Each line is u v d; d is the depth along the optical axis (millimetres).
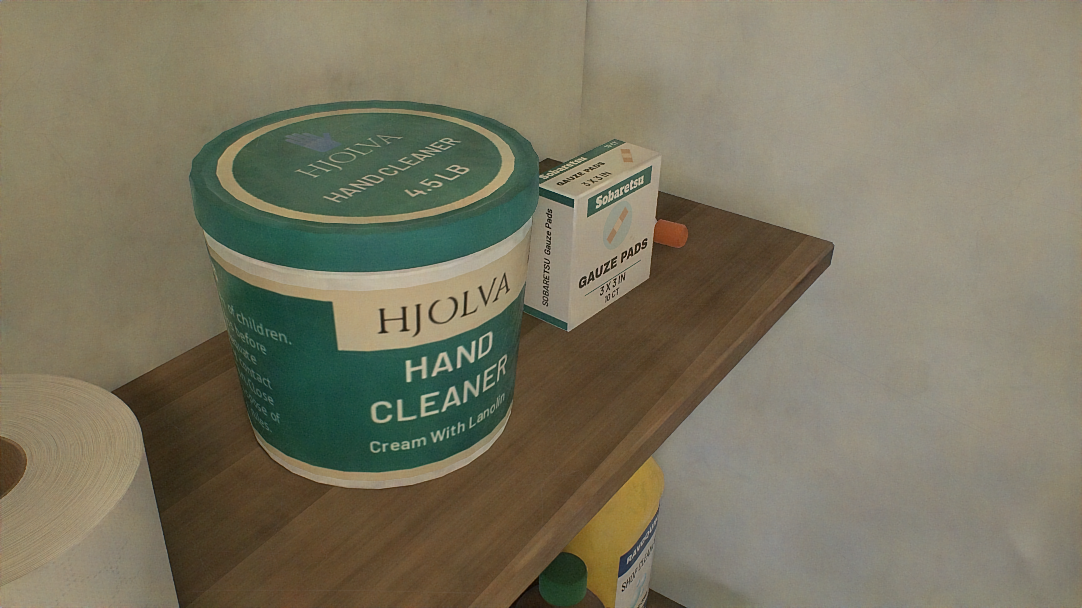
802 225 740
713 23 714
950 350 714
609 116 799
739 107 730
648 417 498
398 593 394
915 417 753
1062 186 625
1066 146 614
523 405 504
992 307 683
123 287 490
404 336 398
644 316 582
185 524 423
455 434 443
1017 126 626
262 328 404
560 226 535
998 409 712
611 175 547
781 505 863
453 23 638
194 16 475
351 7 559
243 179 408
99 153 456
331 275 379
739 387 836
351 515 431
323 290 381
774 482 857
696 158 769
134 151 471
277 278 384
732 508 897
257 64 516
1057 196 629
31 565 271
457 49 650
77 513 289
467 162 431
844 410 786
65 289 463
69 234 456
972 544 770
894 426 766
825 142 703
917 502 783
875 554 827
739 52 712
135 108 464
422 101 637
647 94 770
